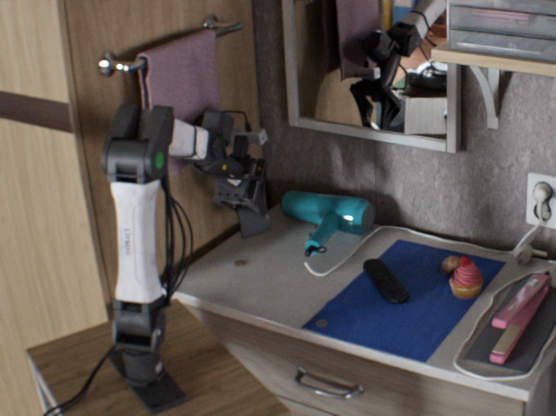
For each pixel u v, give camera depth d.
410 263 1.845
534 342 1.567
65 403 1.329
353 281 1.775
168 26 1.709
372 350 1.551
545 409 1.619
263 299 1.707
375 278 1.758
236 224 2.037
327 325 1.623
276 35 1.979
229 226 2.013
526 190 1.845
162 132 1.351
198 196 1.889
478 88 1.810
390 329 1.612
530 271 1.814
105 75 1.559
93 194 1.587
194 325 1.574
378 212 2.030
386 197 2.005
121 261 1.352
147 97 1.611
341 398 1.587
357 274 1.804
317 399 1.675
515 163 1.834
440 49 1.606
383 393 1.593
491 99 1.772
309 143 2.045
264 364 1.705
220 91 1.903
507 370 1.493
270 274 1.800
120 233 1.345
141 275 1.350
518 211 1.871
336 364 1.617
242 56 1.956
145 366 1.371
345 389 1.631
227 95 1.929
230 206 1.782
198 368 1.449
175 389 1.375
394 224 2.022
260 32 1.995
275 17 1.963
